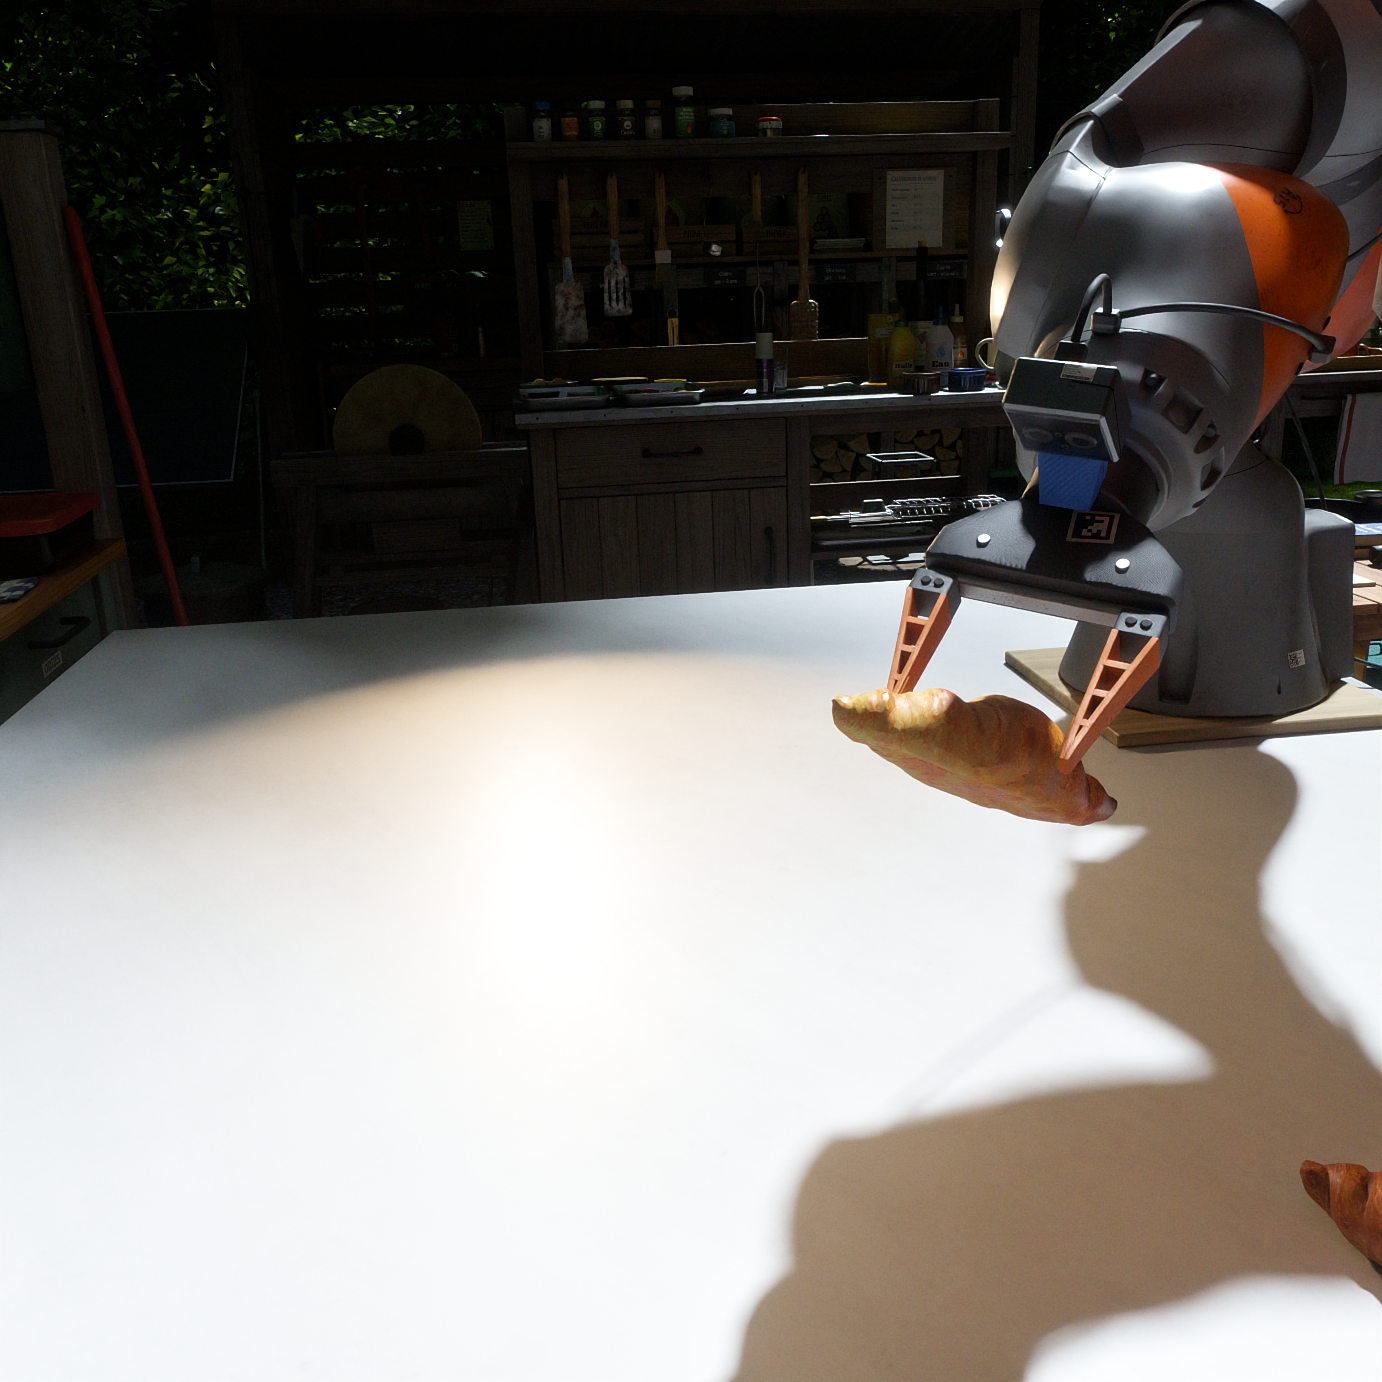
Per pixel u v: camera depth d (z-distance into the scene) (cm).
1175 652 114.3
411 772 109.9
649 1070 67.0
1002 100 518.2
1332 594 119.6
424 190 565.6
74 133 1002.1
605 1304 51.7
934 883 86.4
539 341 322.6
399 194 564.6
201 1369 49.2
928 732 49.7
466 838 96.2
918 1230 55.1
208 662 145.5
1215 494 110.2
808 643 144.6
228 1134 63.0
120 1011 74.3
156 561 581.5
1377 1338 48.7
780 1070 66.6
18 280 232.2
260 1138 62.6
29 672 154.0
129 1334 51.0
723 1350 49.2
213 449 515.8
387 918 84.3
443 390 346.9
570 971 76.9
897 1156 59.7
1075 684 120.8
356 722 123.2
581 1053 68.7
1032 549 55.8
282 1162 60.8
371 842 96.1
